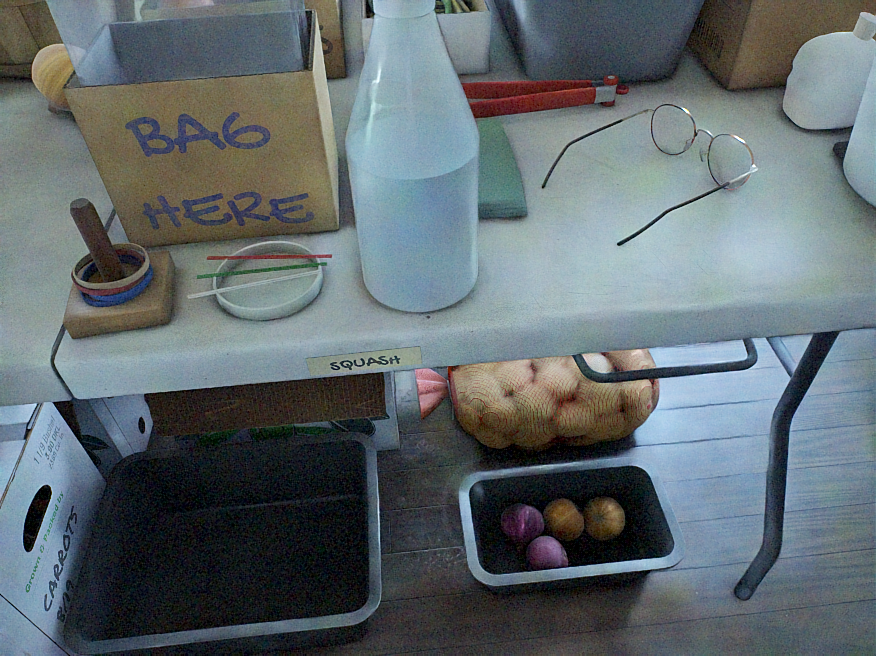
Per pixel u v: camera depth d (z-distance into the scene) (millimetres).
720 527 1173
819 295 508
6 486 867
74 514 1023
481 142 638
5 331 496
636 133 682
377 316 498
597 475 1146
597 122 700
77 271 491
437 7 861
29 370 477
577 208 591
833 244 546
